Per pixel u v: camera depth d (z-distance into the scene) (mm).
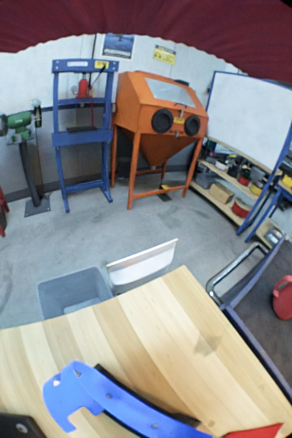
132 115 1199
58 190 1933
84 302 978
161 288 234
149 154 1608
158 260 775
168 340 173
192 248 1491
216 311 208
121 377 128
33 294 927
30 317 793
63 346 146
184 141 1588
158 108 1140
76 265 1192
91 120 1433
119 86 1236
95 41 859
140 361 148
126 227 1592
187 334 180
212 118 1538
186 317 200
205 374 132
